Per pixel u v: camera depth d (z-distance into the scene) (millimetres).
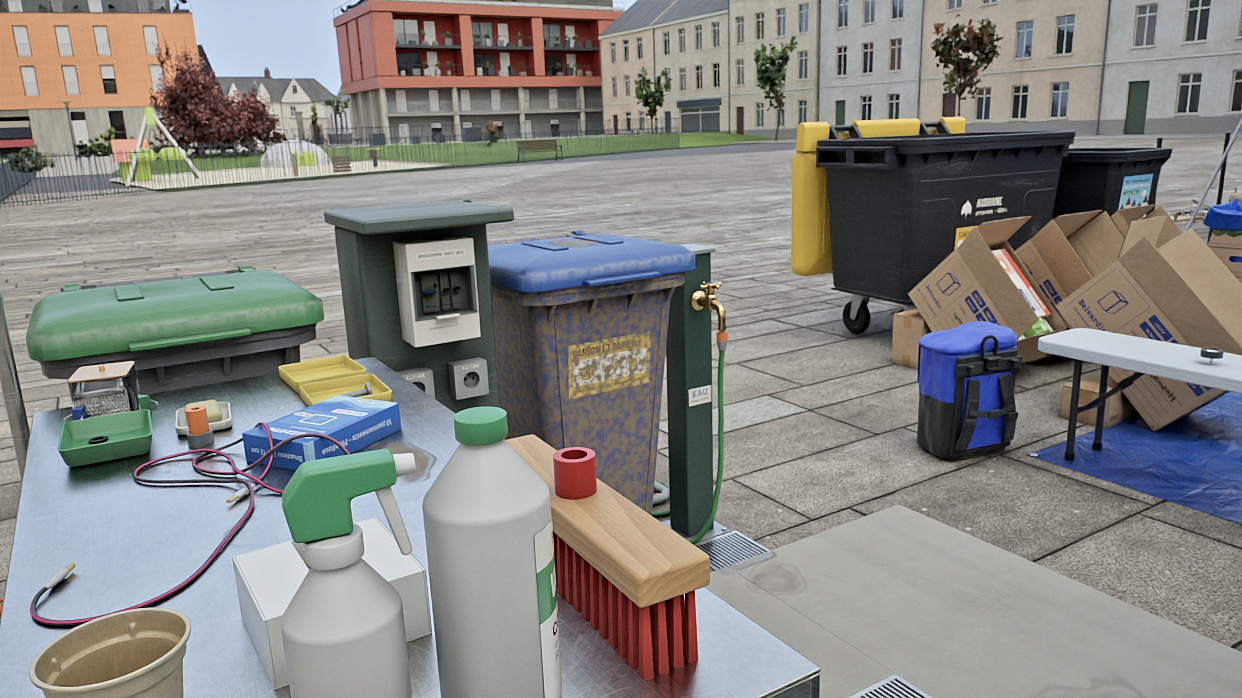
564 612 753
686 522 2595
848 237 4784
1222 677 1877
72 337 1489
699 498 2594
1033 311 3638
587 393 2171
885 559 2434
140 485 1070
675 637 665
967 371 3005
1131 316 3322
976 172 4490
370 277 1858
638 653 669
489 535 535
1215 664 1922
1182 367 2667
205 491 1044
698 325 2468
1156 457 3084
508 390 2293
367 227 1716
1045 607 2168
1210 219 4263
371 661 512
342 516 511
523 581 551
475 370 1984
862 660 1982
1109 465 3028
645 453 2328
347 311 1997
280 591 687
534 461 852
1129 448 3176
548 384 2115
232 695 656
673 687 647
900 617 2148
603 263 2059
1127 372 3369
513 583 547
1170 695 1826
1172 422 3370
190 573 846
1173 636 2030
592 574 715
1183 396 3220
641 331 2209
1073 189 4995
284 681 664
